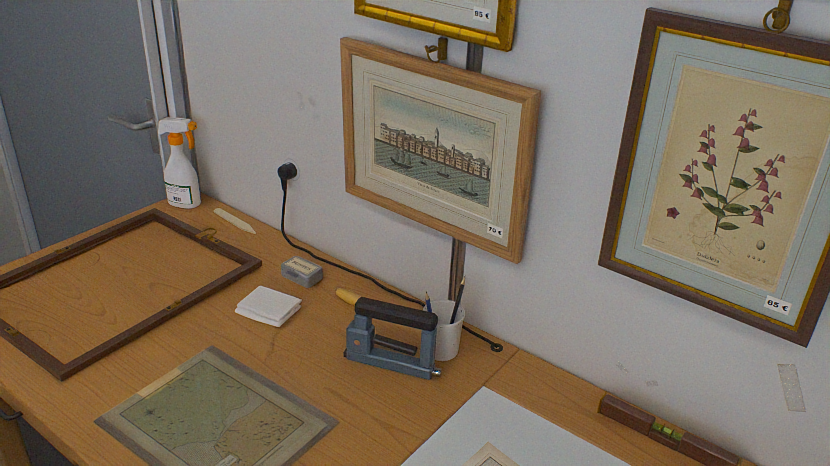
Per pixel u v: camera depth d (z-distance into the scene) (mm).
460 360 1323
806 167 905
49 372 1244
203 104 1700
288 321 1400
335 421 1180
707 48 918
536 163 1186
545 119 1144
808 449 1082
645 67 971
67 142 2213
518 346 1371
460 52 1195
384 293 1493
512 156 1172
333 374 1276
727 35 889
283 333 1368
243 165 1695
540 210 1218
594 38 1042
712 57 919
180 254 1587
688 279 1069
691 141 983
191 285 1489
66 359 1280
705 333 1114
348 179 1435
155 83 1748
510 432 1176
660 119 995
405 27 1245
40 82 2170
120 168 2068
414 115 1270
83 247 1576
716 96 937
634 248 1104
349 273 1551
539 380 1286
